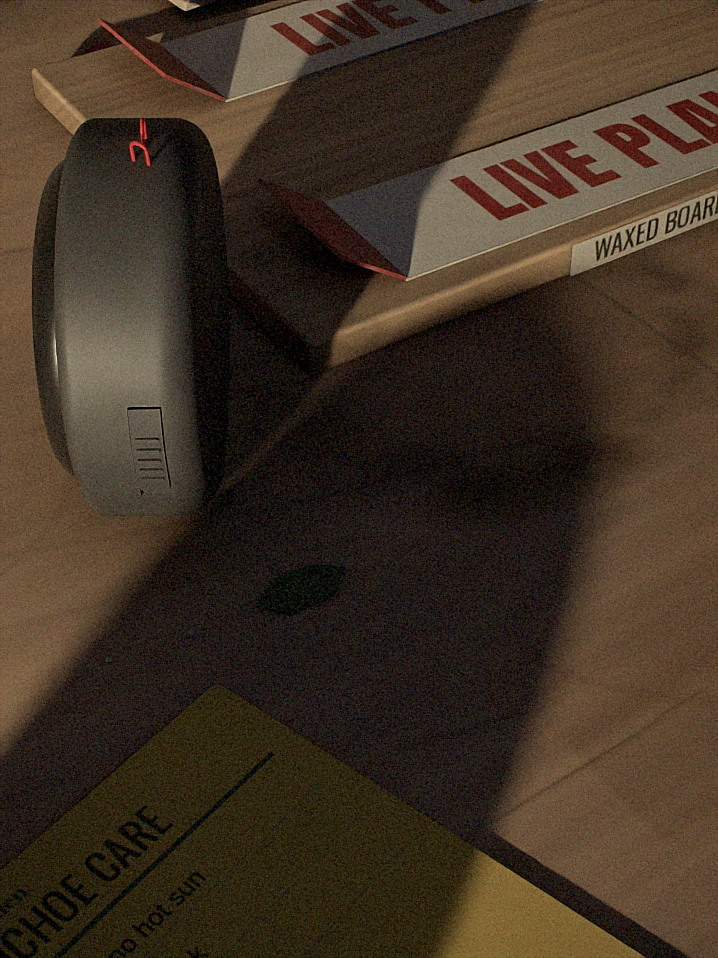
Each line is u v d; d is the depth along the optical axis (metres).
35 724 0.355
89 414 0.350
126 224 0.346
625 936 0.314
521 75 0.553
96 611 0.380
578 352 0.455
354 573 0.389
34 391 0.443
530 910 0.316
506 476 0.415
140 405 0.349
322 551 0.395
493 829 0.333
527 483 0.412
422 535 0.399
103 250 0.344
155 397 0.348
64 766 0.346
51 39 0.601
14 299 0.476
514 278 0.470
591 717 0.355
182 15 0.616
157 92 0.546
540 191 0.495
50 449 0.425
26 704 0.359
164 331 0.344
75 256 0.344
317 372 0.447
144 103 0.540
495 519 0.403
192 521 0.403
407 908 0.317
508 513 0.405
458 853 0.326
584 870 0.325
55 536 0.400
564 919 0.315
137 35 0.561
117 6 0.622
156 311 0.343
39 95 0.561
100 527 0.402
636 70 0.555
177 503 0.374
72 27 0.609
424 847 0.327
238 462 0.420
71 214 0.347
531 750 0.348
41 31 0.606
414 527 0.401
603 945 0.310
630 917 0.317
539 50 0.567
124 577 0.389
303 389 0.443
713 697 0.359
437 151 0.516
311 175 0.505
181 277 0.346
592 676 0.364
